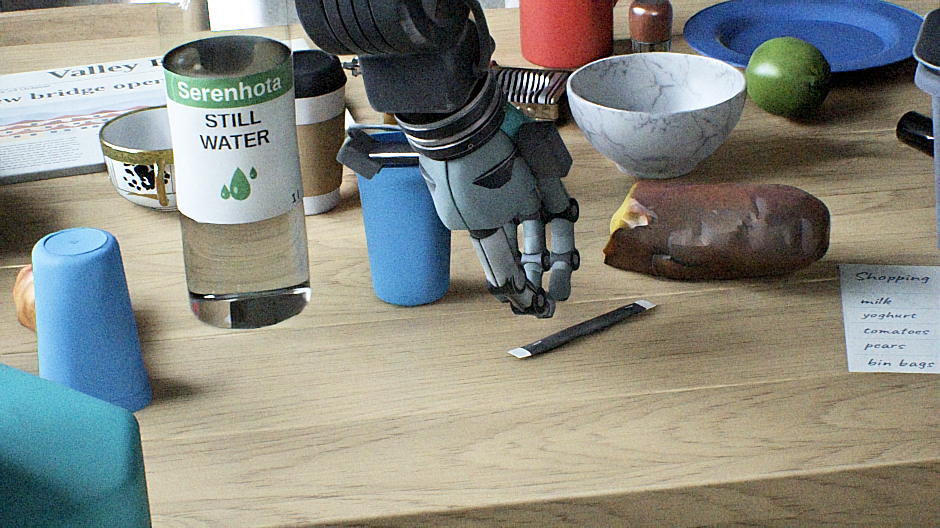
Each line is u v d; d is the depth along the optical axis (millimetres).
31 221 1436
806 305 1264
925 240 1345
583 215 1406
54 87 1671
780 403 1151
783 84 1526
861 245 1342
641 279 1308
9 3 3517
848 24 1739
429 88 1072
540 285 1186
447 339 1242
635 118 1403
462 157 1105
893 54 1631
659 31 1552
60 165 1510
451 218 1126
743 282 1298
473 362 1213
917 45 1276
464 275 1325
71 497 769
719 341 1224
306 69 1389
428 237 1258
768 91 1534
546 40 1675
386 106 1093
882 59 1622
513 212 1123
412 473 1097
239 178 1215
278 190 1229
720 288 1292
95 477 782
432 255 1266
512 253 1150
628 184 1454
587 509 1075
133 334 1166
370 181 1239
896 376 1175
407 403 1169
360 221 1413
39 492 774
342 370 1210
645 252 1294
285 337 1253
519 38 1763
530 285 1170
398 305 1288
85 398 841
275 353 1234
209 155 1210
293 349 1238
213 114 1197
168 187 1411
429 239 1259
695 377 1184
